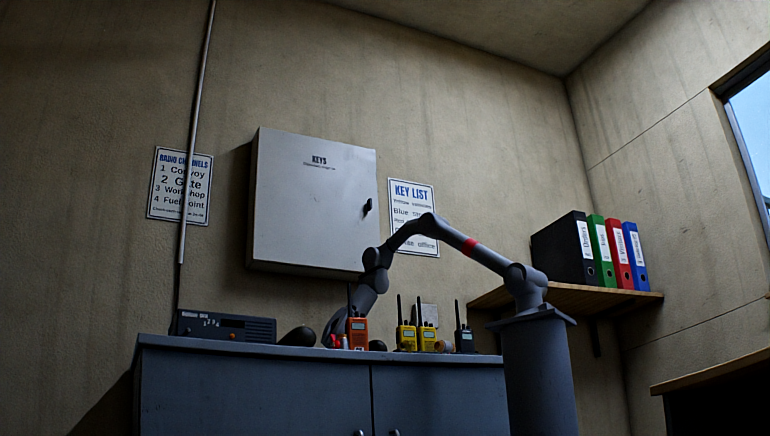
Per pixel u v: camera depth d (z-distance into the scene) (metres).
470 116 2.592
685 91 2.287
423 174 2.331
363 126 2.291
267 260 1.781
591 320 2.419
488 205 2.424
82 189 1.684
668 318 2.233
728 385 1.639
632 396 2.330
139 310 1.630
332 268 1.873
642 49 2.540
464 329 1.798
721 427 1.549
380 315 1.993
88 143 1.748
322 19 2.429
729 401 1.613
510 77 2.845
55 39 1.820
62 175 1.667
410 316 2.045
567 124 2.907
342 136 2.225
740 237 1.963
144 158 1.824
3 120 1.624
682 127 2.290
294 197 1.912
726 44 2.086
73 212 1.643
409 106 2.447
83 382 1.467
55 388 1.419
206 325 1.402
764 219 1.954
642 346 2.334
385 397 1.405
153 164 1.831
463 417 1.478
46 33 1.810
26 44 1.755
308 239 1.874
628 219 2.522
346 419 1.338
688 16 2.284
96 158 1.744
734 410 1.611
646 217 2.425
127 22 1.987
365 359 1.407
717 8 2.129
